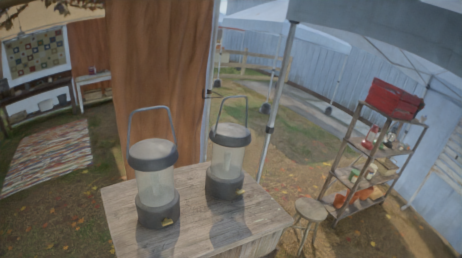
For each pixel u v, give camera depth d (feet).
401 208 10.059
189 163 7.135
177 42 4.169
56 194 7.696
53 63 10.689
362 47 4.422
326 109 18.214
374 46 4.352
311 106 19.585
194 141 6.725
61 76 11.667
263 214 2.088
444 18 1.281
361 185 7.212
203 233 1.853
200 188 2.213
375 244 8.127
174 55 4.414
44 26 8.362
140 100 4.914
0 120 9.776
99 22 10.306
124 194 2.040
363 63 16.514
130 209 1.925
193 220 1.930
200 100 5.748
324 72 20.778
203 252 1.735
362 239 8.187
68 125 11.865
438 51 1.618
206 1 3.622
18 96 9.556
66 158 9.344
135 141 5.734
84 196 7.773
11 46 7.862
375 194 9.049
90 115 12.815
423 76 6.528
